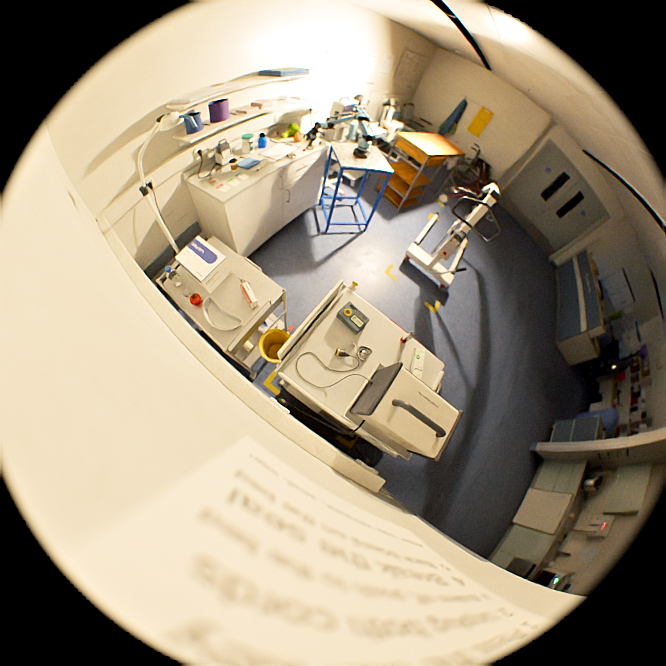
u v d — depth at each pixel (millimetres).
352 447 1800
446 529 1658
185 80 508
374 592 100
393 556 196
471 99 1988
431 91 2292
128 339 261
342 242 2381
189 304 1034
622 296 2141
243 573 70
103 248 530
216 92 651
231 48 461
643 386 1306
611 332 2648
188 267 945
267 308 1110
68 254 174
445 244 1800
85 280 212
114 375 153
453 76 1733
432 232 2741
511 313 2654
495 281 2757
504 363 2373
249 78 805
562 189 2233
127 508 56
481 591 112
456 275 2590
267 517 157
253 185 1368
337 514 273
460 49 828
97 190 624
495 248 3020
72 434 55
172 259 1747
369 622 58
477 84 1617
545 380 2489
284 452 475
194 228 1726
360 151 1593
